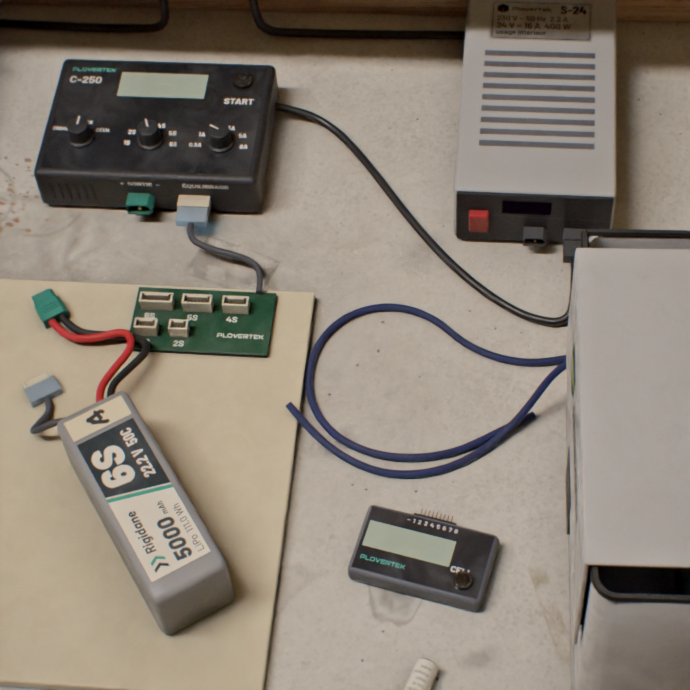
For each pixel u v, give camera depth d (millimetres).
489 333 1089
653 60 1228
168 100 1174
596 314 866
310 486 1028
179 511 955
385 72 1235
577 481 842
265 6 1274
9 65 1260
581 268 884
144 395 1064
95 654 959
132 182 1138
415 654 958
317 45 1255
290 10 1275
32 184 1187
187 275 1131
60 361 1083
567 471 923
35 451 1043
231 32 1268
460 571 968
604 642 818
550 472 1025
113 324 1098
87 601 979
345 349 1088
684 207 1144
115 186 1143
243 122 1157
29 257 1148
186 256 1141
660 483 805
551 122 1121
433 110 1209
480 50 1165
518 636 961
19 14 1292
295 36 1257
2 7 1298
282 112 1216
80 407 1061
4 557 999
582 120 1120
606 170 1094
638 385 839
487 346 1083
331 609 978
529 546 995
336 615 975
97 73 1193
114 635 965
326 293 1116
